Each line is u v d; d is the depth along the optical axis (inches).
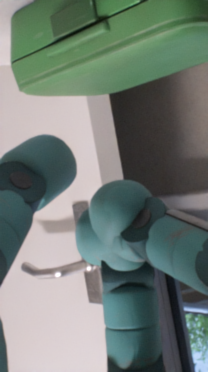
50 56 18.51
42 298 38.46
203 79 39.05
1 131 39.99
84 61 17.79
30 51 19.35
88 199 31.86
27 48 19.47
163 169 43.56
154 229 6.44
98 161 30.60
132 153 46.29
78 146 31.92
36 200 6.54
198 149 40.32
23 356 42.41
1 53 25.45
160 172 43.88
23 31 19.64
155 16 15.66
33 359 41.02
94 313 33.11
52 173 6.96
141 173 45.73
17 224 6.20
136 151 45.84
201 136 39.92
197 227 6.11
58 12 18.00
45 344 39.06
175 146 42.15
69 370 36.69
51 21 18.26
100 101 31.08
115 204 6.75
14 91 37.43
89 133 30.81
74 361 35.96
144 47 16.43
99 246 7.05
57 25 18.09
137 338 7.01
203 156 40.03
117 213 6.73
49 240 36.44
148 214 6.67
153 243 6.40
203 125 39.63
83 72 18.31
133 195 6.82
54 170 7.00
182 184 42.12
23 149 6.99
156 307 7.23
